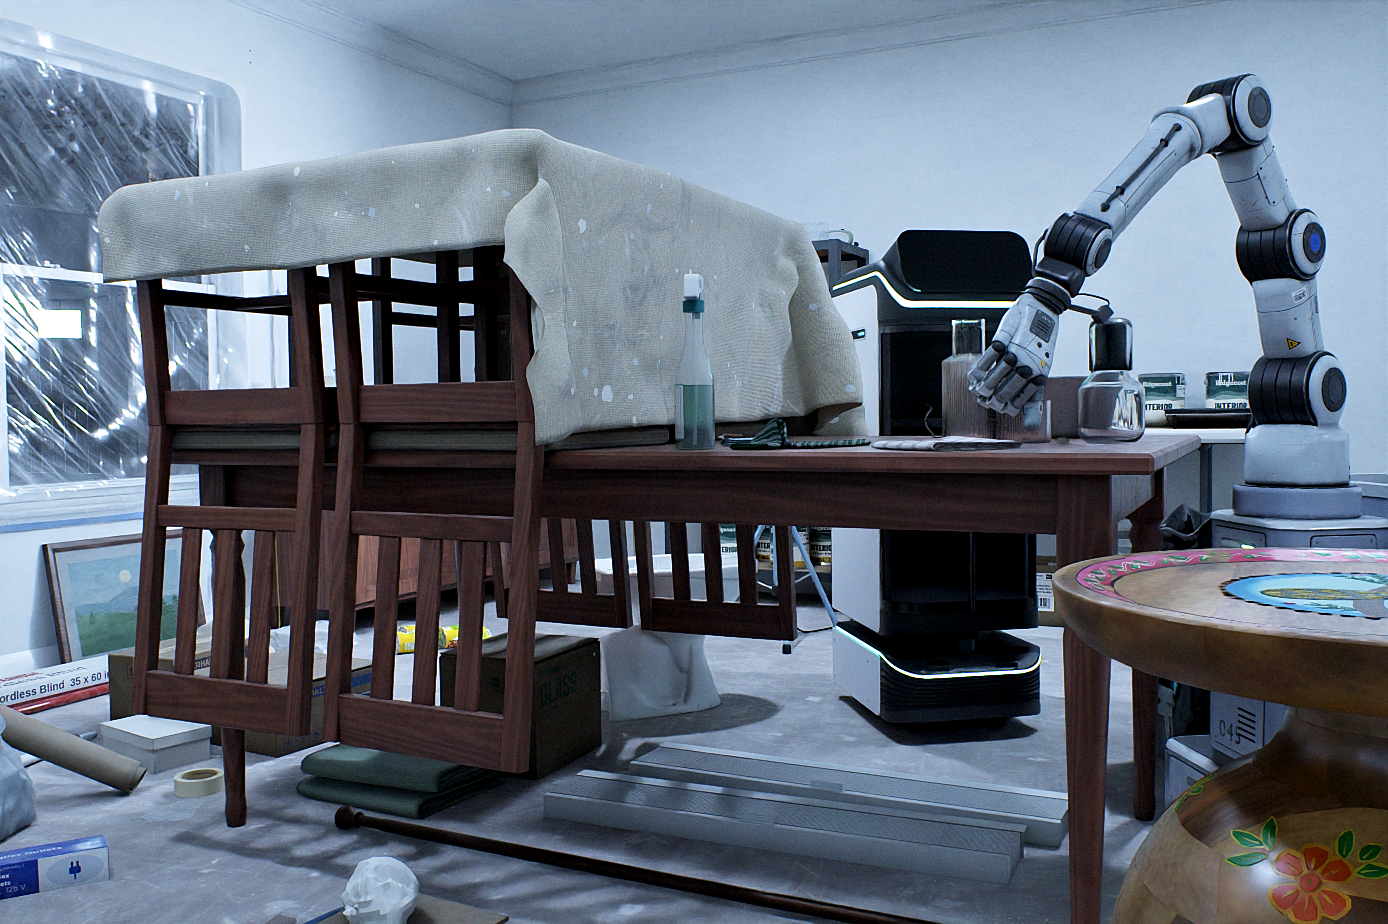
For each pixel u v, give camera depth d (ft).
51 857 6.731
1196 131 5.798
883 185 16.737
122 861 7.180
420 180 6.177
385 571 6.543
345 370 6.673
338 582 6.658
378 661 6.519
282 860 7.191
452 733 6.218
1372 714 3.019
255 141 14.655
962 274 9.509
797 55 17.143
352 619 6.690
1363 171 14.098
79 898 6.621
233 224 6.773
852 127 16.904
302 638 6.741
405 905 4.642
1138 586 4.042
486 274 7.781
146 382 7.350
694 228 7.387
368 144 16.477
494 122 19.104
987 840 6.951
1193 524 9.130
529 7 15.576
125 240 7.266
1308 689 3.032
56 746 8.293
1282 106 14.457
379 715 6.457
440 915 4.867
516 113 19.418
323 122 15.697
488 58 17.803
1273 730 6.287
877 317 9.715
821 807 7.596
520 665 6.028
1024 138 15.851
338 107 15.945
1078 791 5.341
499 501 6.703
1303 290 6.347
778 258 8.718
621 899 6.569
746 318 8.139
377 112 16.635
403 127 17.130
